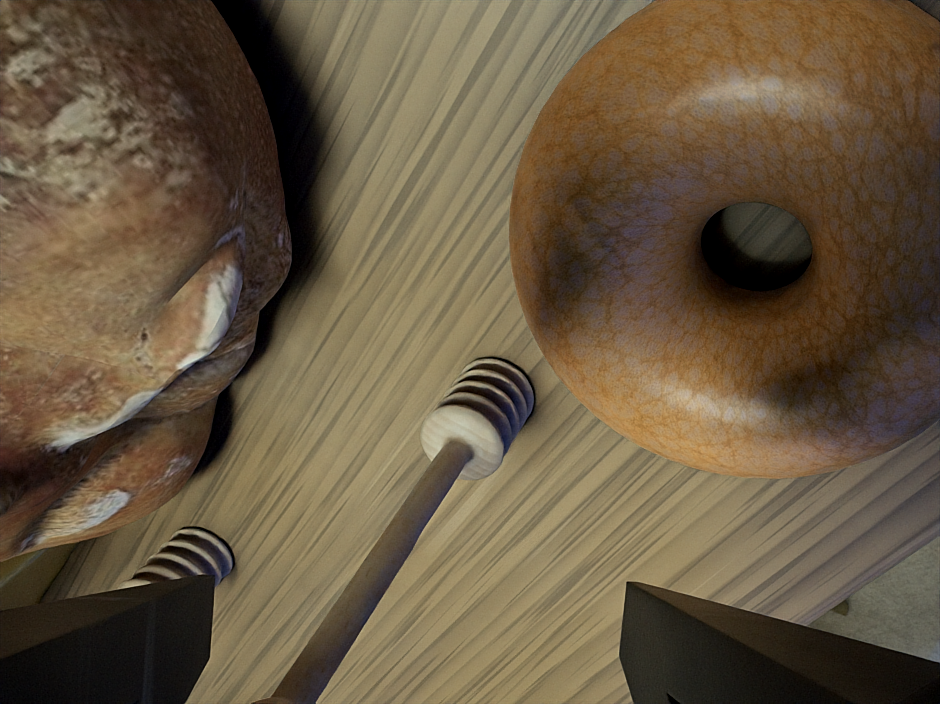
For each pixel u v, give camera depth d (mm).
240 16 188
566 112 145
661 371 163
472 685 287
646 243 153
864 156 133
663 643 99
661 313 161
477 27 177
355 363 229
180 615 95
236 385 242
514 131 187
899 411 155
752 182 143
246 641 301
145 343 176
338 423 241
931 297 142
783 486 218
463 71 183
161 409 213
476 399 201
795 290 166
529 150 152
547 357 171
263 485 260
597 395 169
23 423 171
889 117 131
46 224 146
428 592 269
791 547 228
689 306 164
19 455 176
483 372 211
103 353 172
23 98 139
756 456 167
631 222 149
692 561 238
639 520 235
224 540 277
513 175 192
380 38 183
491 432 198
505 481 238
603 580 249
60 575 304
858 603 1225
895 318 146
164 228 158
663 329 161
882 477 210
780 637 84
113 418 181
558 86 149
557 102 147
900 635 1237
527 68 179
